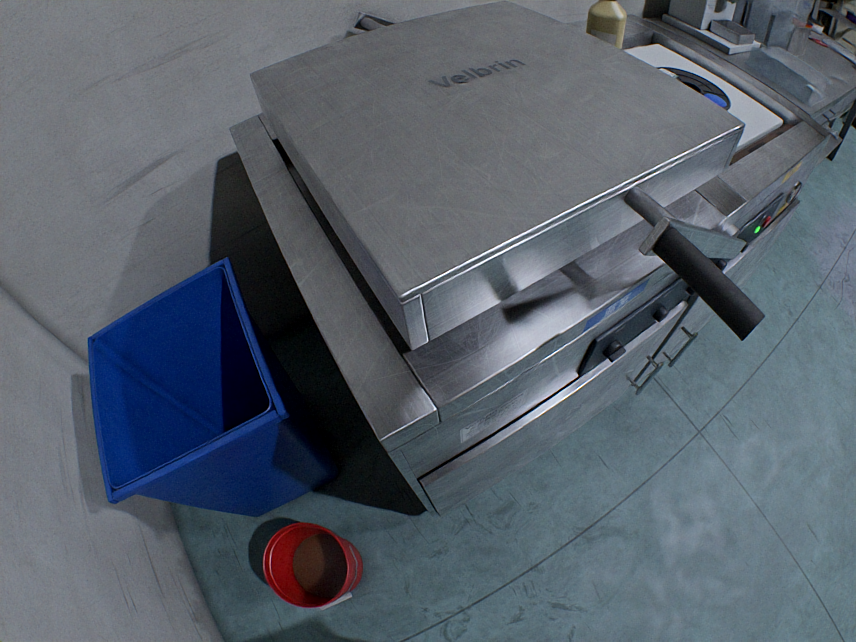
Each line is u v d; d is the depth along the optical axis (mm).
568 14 1122
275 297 1375
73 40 523
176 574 924
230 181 994
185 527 1105
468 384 461
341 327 513
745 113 822
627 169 438
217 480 788
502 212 407
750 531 963
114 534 774
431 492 684
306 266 573
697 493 1070
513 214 405
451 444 582
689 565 946
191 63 727
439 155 466
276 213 641
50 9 440
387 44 674
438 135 489
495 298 448
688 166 483
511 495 1143
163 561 907
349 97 564
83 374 1021
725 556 937
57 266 825
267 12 737
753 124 793
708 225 571
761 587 845
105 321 1030
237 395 1204
